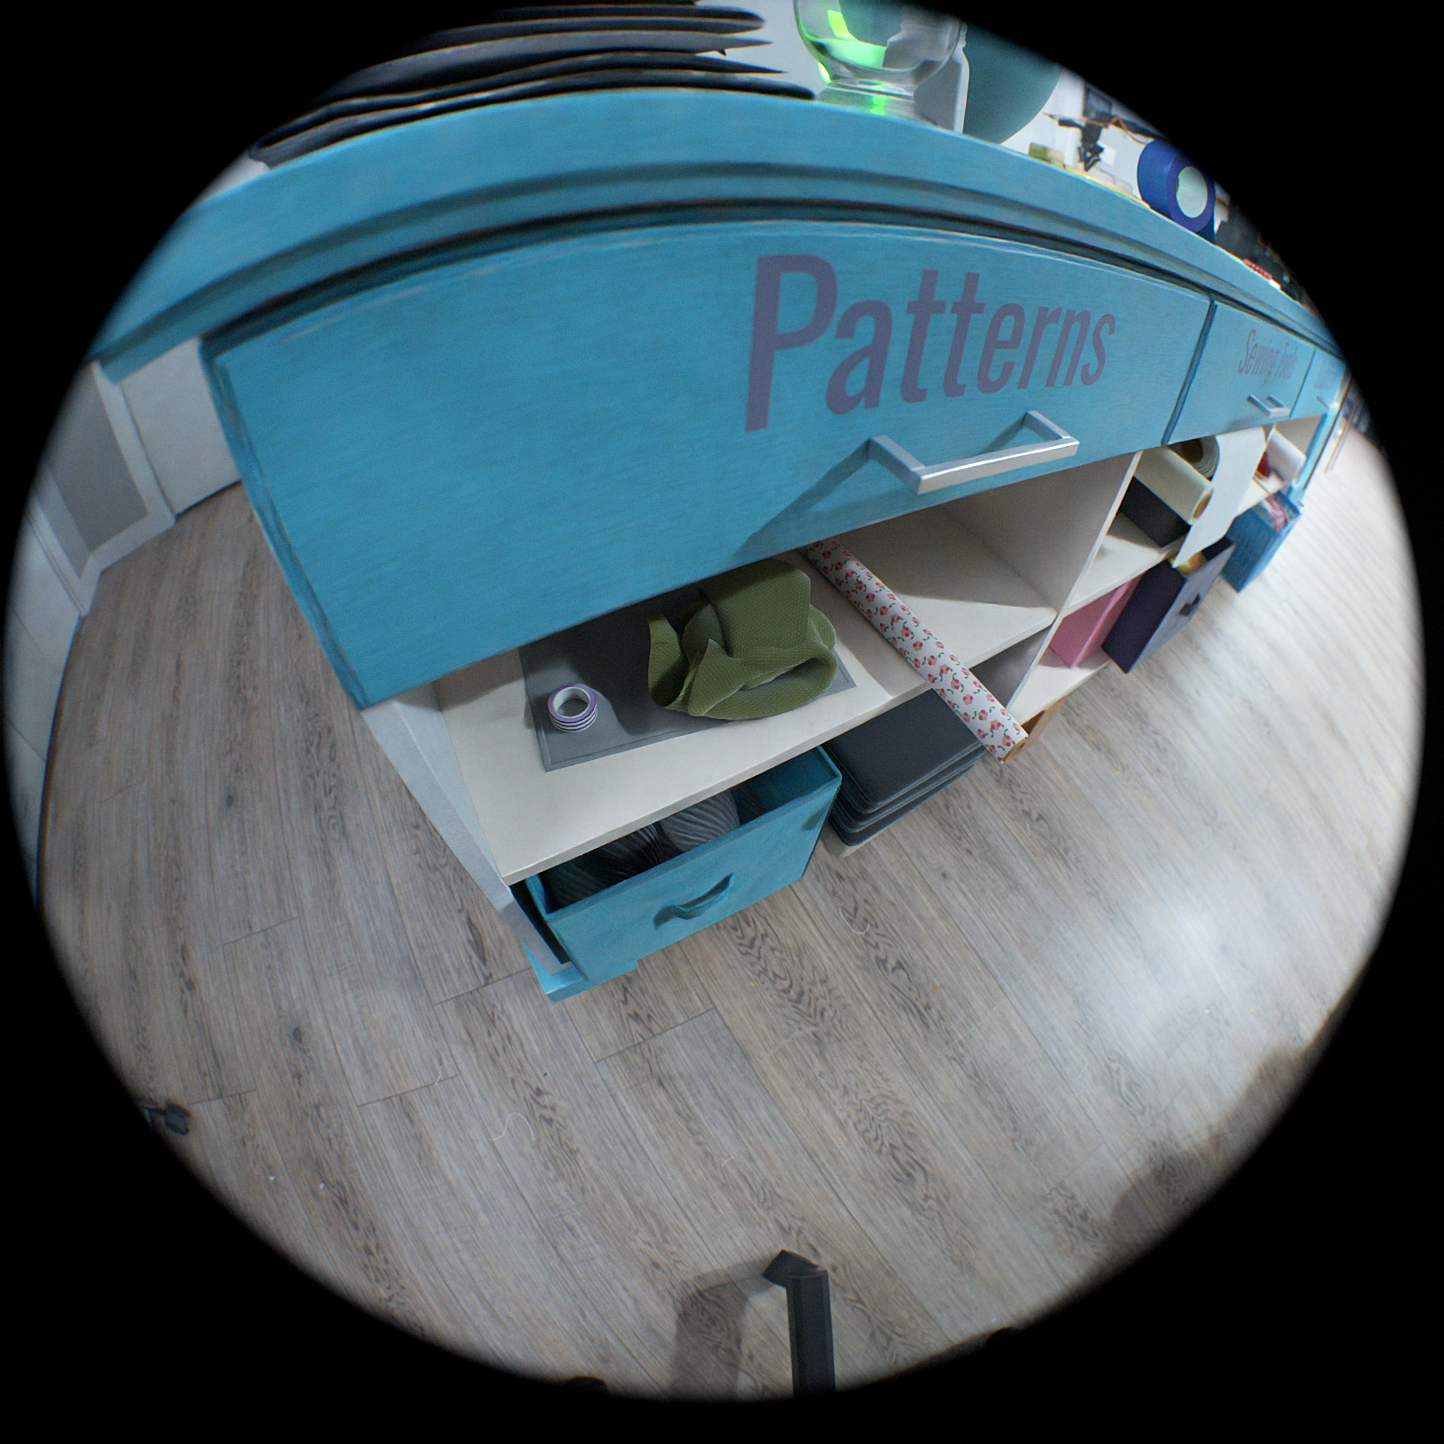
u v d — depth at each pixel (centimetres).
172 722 101.6
